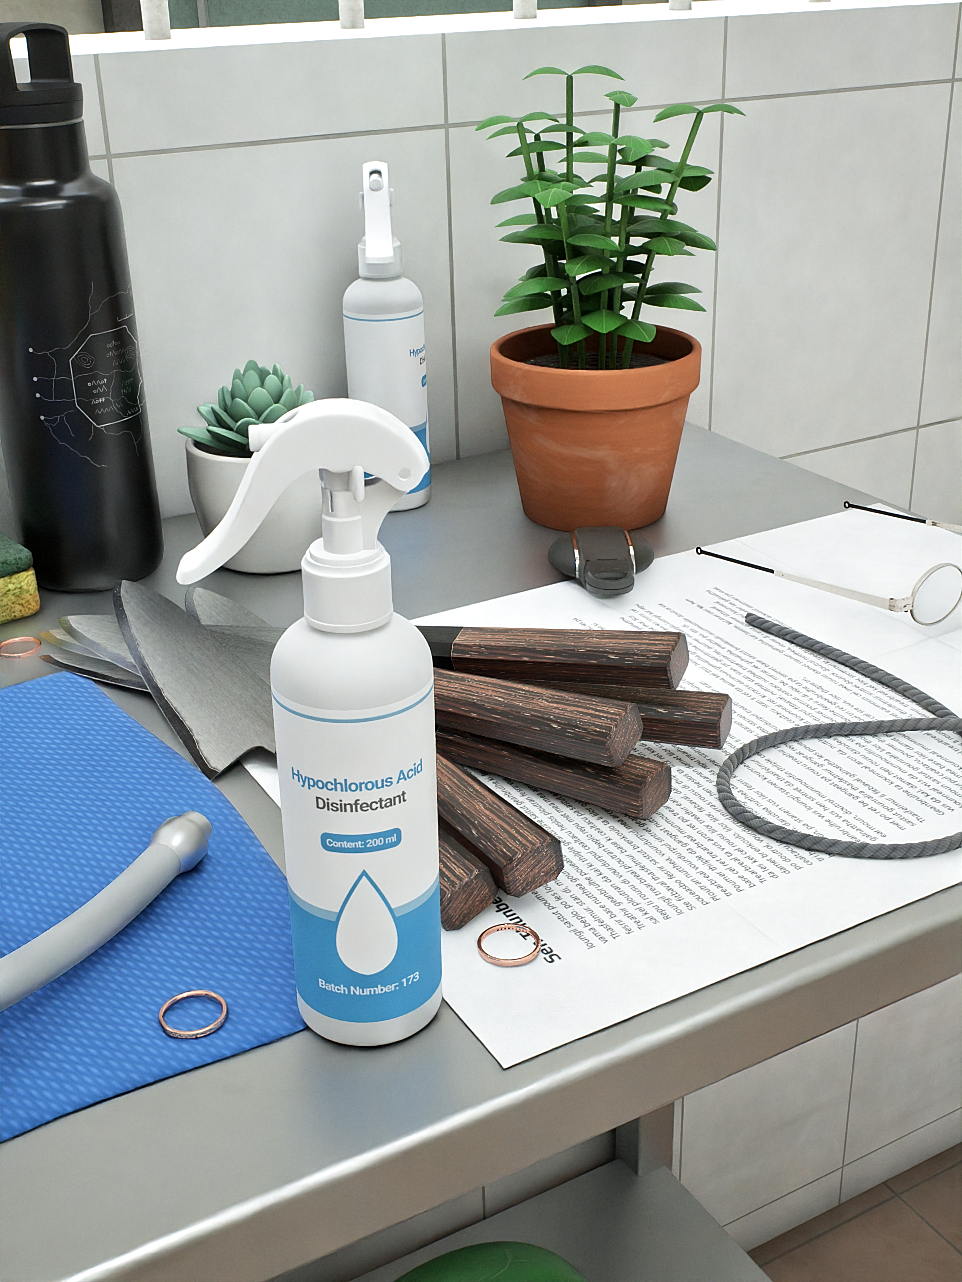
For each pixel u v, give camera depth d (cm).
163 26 85.7
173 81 78.1
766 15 94.5
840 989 48.0
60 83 70.2
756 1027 46.5
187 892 51.7
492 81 86.9
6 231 68.3
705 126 95.2
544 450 79.9
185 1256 38.3
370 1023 43.7
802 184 100.7
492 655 60.0
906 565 76.6
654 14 97.6
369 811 40.6
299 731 39.9
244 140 81.0
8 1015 46.0
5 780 59.1
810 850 53.1
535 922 49.6
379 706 39.3
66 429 72.3
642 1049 44.3
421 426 84.9
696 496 87.1
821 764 58.5
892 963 48.9
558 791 55.7
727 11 98.7
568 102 77.0
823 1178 145.5
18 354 70.9
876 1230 145.5
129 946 49.1
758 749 59.1
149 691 65.1
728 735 60.8
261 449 37.6
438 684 57.7
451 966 47.6
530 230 76.5
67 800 57.6
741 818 54.5
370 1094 42.5
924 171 105.6
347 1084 42.9
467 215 89.2
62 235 68.7
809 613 71.5
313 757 40.0
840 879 51.4
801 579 72.6
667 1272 114.4
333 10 268.9
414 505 86.2
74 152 69.3
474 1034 44.8
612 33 89.6
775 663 66.7
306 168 83.3
